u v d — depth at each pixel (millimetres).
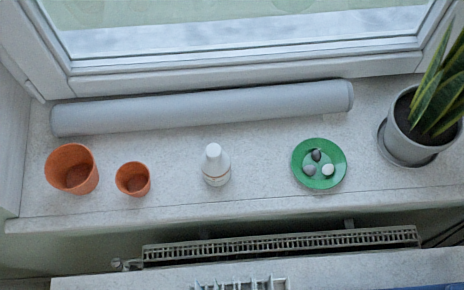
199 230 1219
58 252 1343
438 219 1311
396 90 1080
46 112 1075
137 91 1056
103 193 996
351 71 1045
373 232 1174
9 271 1572
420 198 979
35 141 1047
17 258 1380
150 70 1013
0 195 910
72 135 1018
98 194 995
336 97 1007
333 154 1009
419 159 977
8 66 966
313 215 1168
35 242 1208
